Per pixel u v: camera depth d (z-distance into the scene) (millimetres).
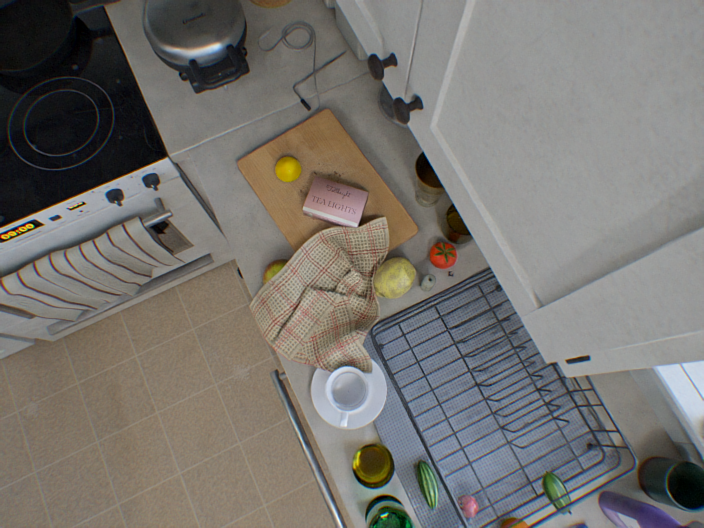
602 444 1018
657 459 977
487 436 1024
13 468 1858
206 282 2042
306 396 1046
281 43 1271
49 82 1235
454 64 489
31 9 1285
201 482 1846
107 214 1296
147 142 1193
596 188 373
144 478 1849
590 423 1029
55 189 1161
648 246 348
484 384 1050
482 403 1040
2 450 1874
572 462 1011
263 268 1117
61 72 1243
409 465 1008
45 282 1336
